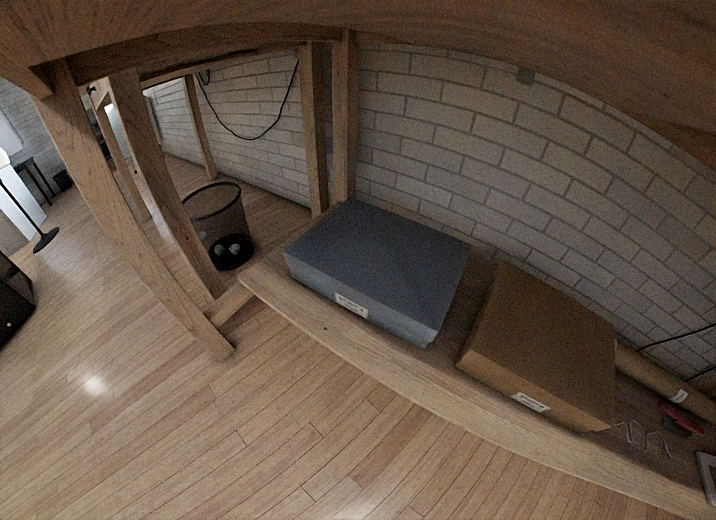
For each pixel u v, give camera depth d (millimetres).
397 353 502
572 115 371
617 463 259
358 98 683
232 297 606
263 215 1164
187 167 1679
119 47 143
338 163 780
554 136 435
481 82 460
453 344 517
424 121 624
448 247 591
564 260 609
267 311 788
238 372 635
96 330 640
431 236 617
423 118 620
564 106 371
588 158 405
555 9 58
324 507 407
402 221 656
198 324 512
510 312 459
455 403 425
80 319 655
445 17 145
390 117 674
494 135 535
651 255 385
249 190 1345
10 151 956
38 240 1055
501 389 425
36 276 777
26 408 323
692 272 294
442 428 550
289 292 603
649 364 348
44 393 392
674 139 191
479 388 444
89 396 461
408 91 585
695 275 288
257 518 365
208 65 633
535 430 366
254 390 604
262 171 1240
